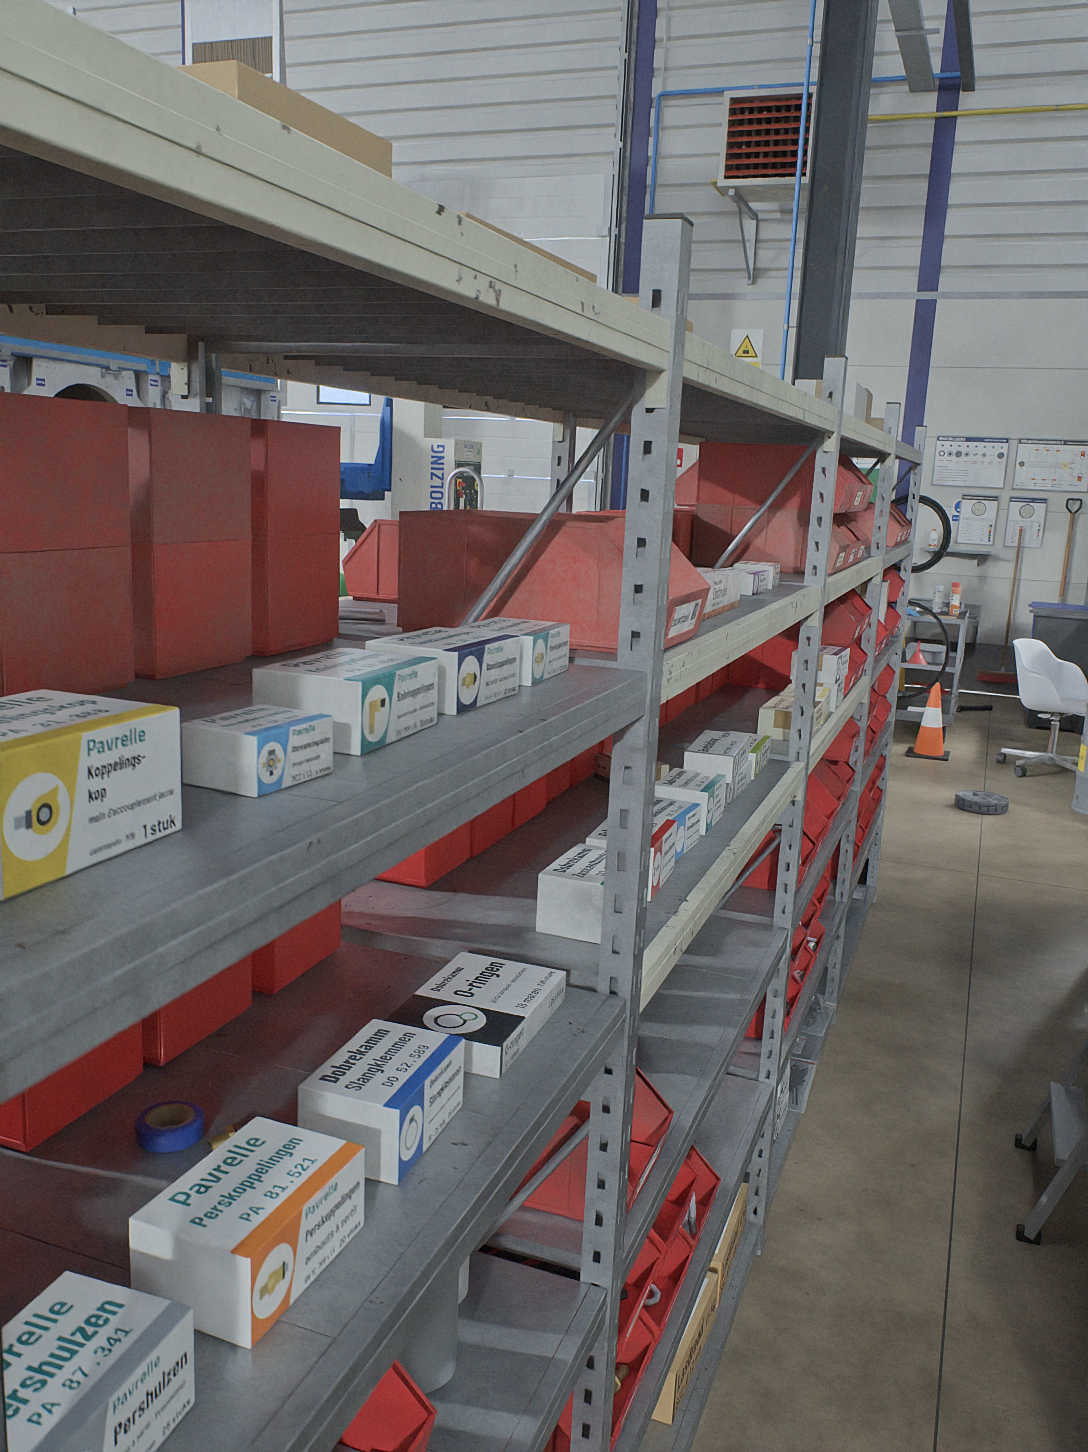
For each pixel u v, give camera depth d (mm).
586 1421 1492
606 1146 1461
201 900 573
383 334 1241
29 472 919
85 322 1256
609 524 1586
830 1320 2594
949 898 5327
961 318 10362
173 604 1102
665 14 10803
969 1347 2532
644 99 10965
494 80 11457
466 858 1805
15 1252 884
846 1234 2895
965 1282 2740
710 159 10891
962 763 8000
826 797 3450
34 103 423
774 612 1989
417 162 11855
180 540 1100
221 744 736
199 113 505
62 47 432
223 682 1106
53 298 1103
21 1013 470
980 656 10810
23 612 930
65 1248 892
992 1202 3055
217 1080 1142
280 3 7773
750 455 2795
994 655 10766
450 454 7268
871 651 3775
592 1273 1450
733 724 2938
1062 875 5728
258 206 551
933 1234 2911
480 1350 1335
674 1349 1915
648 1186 1658
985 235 10194
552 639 1206
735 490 2822
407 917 1578
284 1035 1238
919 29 8783
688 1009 2219
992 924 5030
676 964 2423
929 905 5224
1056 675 8030
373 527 1784
